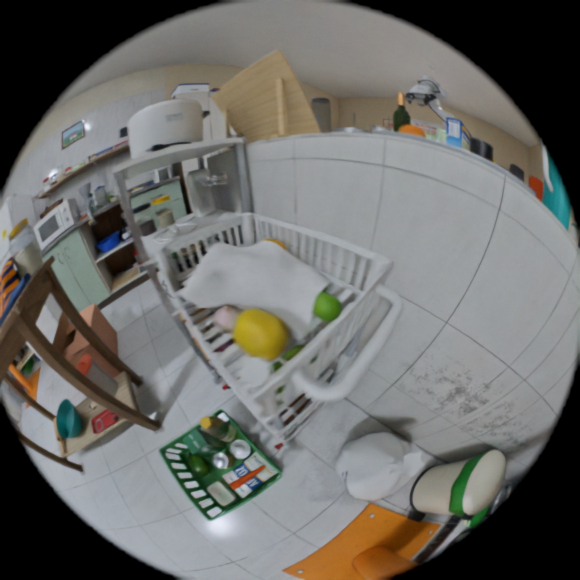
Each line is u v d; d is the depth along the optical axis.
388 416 0.566
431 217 0.225
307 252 0.496
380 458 0.337
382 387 0.522
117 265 1.522
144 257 0.379
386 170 0.239
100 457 0.348
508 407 0.146
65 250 0.742
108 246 1.156
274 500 0.404
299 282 0.337
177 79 0.749
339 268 0.353
